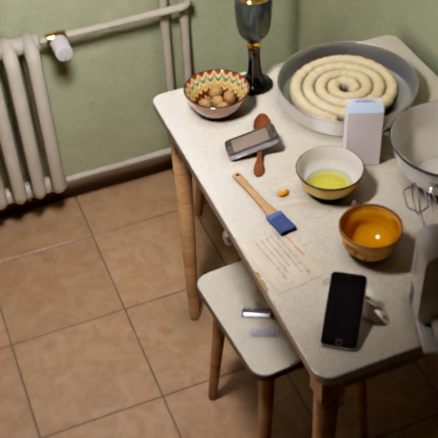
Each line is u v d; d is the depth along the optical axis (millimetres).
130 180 3155
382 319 1689
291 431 2412
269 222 1889
